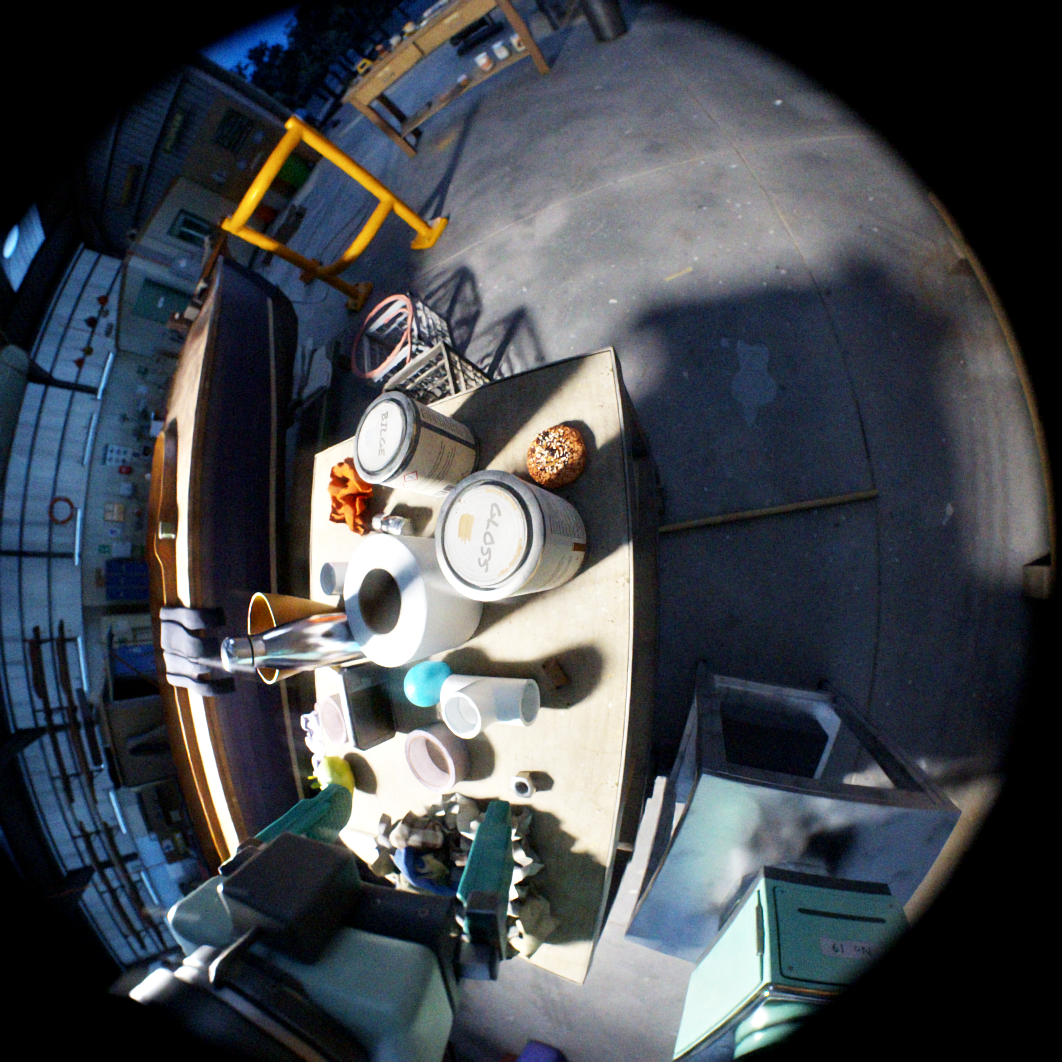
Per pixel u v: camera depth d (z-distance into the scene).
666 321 0.940
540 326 1.215
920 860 0.141
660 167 0.879
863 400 0.599
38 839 2.263
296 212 3.360
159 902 4.055
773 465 0.773
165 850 3.085
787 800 0.284
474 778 0.419
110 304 4.533
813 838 0.249
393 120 2.374
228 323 1.212
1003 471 0.323
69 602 4.394
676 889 0.342
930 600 0.484
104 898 3.029
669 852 0.361
